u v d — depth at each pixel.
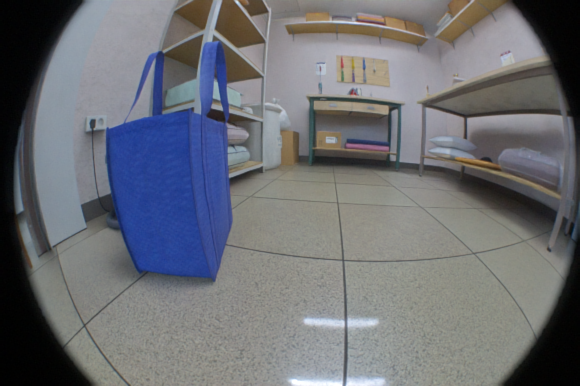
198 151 0.272
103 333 0.081
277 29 2.107
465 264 0.300
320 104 1.923
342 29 1.869
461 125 1.643
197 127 0.261
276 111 1.716
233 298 0.275
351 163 2.472
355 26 1.733
